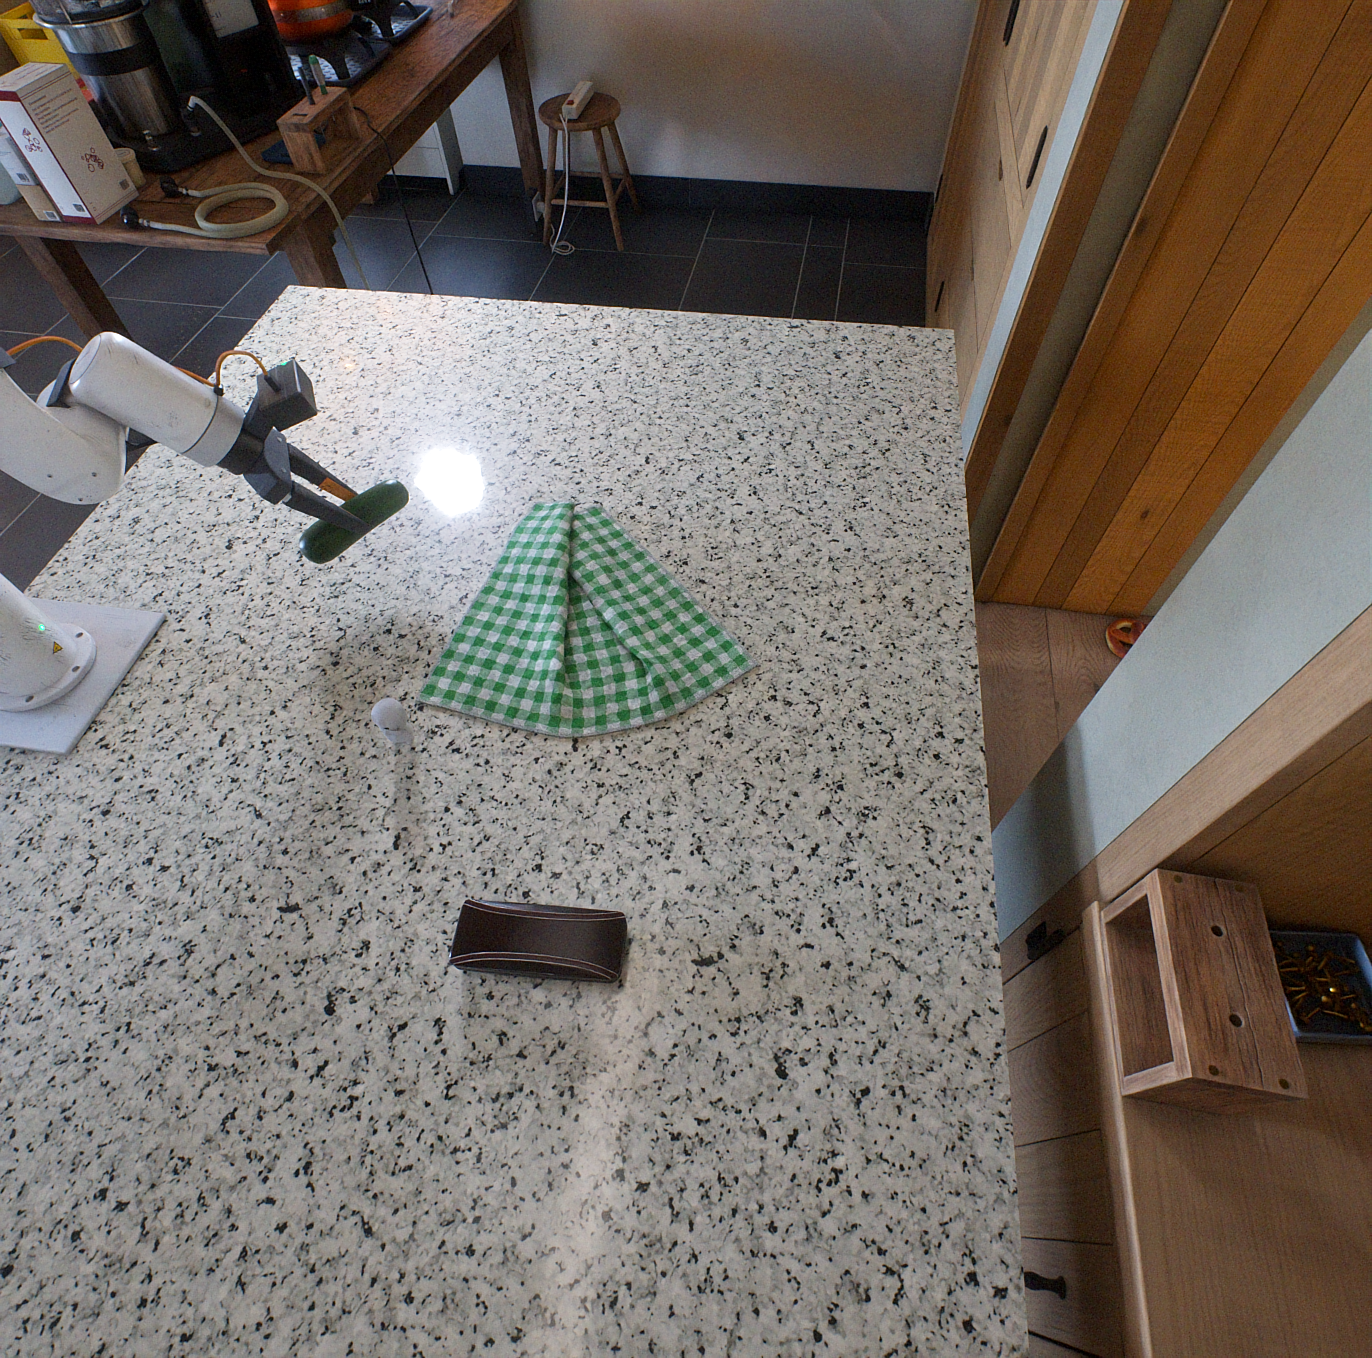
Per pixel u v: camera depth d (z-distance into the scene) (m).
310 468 0.923
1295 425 1.551
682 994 0.711
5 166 1.749
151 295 3.116
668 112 3.179
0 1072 0.685
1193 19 1.096
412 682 0.922
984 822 0.802
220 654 0.953
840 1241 0.602
